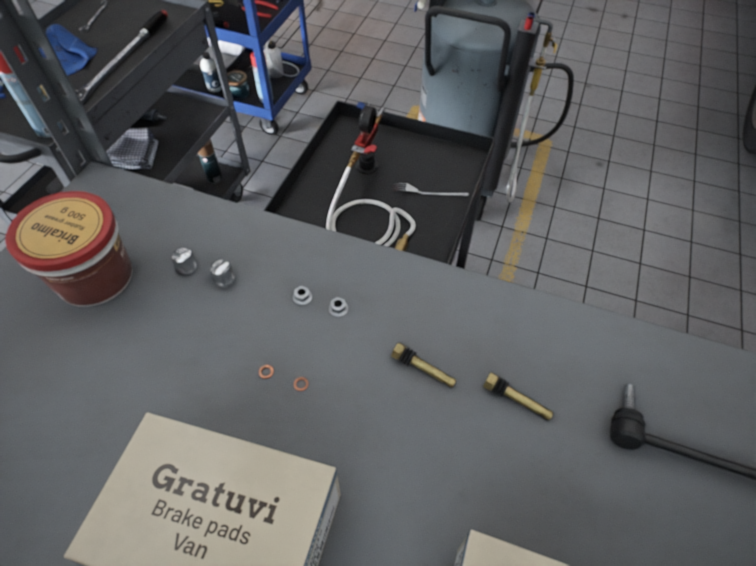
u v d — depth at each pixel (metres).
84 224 0.574
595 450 0.535
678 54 3.206
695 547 0.487
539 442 0.539
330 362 0.586
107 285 0.606
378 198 1.371
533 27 1.731
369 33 3.293
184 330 0.606
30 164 2.590
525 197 2.518
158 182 0.739
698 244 2.368
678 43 3.273
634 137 2.773
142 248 0.673
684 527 0.496
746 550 0.486
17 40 0.614
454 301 0.634
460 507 0.502
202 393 0.563
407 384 0.573
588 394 0.569
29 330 0.604
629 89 3.006
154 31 1.725
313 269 0.658
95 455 0.525
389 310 0.626
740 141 2.765
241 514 0.423
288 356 0.590
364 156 1.386
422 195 1.379
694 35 3.325
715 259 2.322
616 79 3.058
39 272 0.555
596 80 3.050
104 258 0.580
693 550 0.485
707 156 2.698
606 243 2.364
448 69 1.926
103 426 0.542
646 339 0.609
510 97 1.915
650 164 2.659
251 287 0.641
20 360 0.582
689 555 0.483
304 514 0.423
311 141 1.429
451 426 0.547
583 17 3.431
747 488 0.517
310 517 0.422
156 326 0.609
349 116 1.554
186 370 0.578
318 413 0.553
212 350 0.592
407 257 0.671
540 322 0.620
